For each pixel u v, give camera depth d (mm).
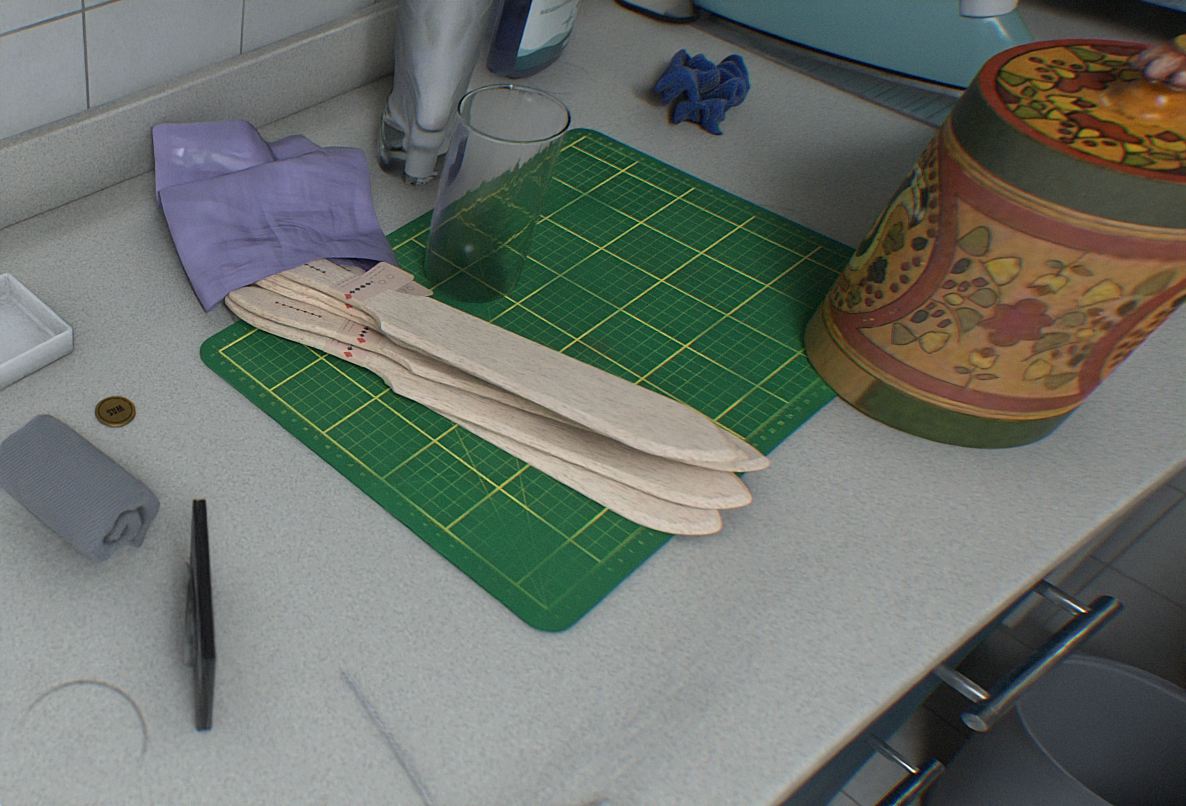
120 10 837
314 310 778
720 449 614
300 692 595
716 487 682
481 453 714
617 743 582
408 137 909
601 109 1016
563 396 655
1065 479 719
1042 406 706
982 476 718
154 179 927
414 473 701
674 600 644
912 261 693
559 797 561
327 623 625
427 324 723
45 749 569
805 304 825
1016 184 632
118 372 763
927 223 681
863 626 638
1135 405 765
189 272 818
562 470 698
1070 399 707
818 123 1000
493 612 634
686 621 635
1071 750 1455
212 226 827
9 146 832
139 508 642
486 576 647
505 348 699
